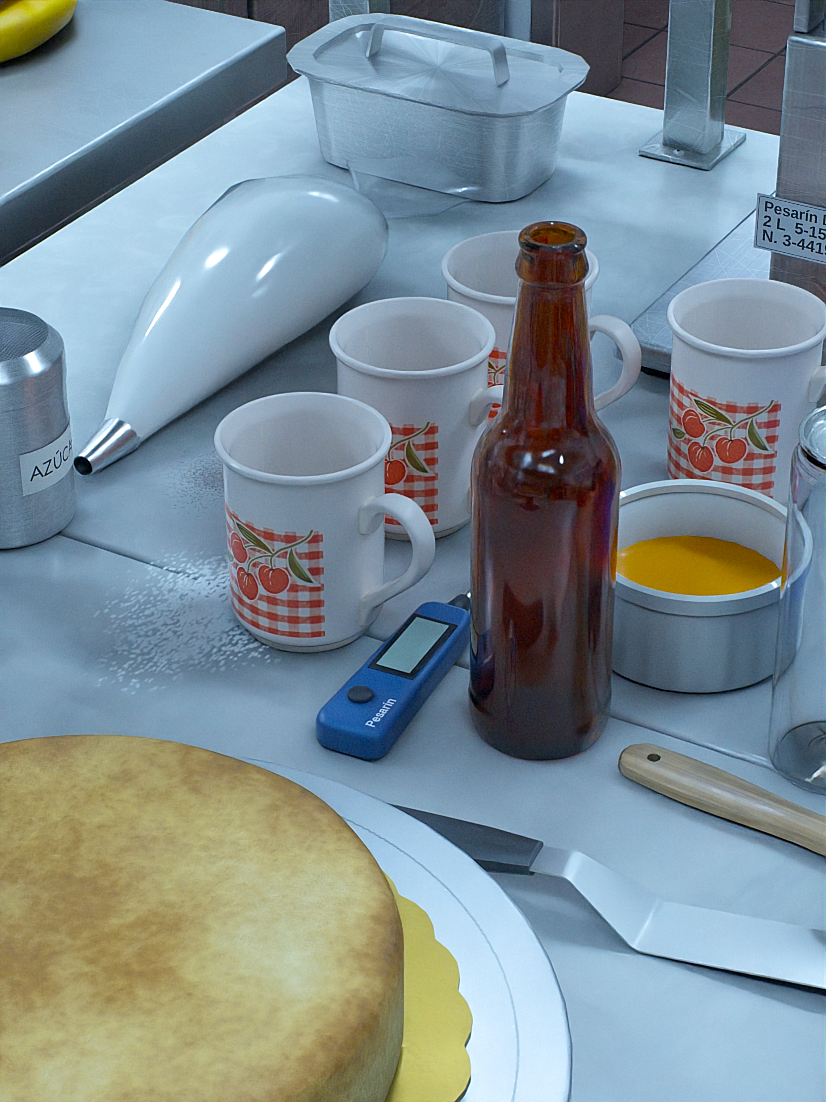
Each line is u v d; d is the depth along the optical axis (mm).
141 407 1324
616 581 1139
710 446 1255
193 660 1180
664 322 1402
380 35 1603
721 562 1201
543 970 830
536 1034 806
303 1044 736
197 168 1618
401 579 1151
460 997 816
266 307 1366
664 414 1364
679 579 1190
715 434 1250
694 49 1593
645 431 1349
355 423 1180
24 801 828
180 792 831
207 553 1254
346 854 807
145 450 1335
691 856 1065
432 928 843
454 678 1168
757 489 1263
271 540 1147
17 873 799
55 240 1535
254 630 1181
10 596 1224
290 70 3298
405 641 1163
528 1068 793
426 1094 780
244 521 1151
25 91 1719
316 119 1615
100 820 820
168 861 803
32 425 1225
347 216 1417
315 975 760
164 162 1762
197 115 1744
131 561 1248
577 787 1102
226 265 1366
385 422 1164
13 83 1730
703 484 1205
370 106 1576
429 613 1183
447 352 1271
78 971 761
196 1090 720
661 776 1095
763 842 1072
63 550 1257
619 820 1084
